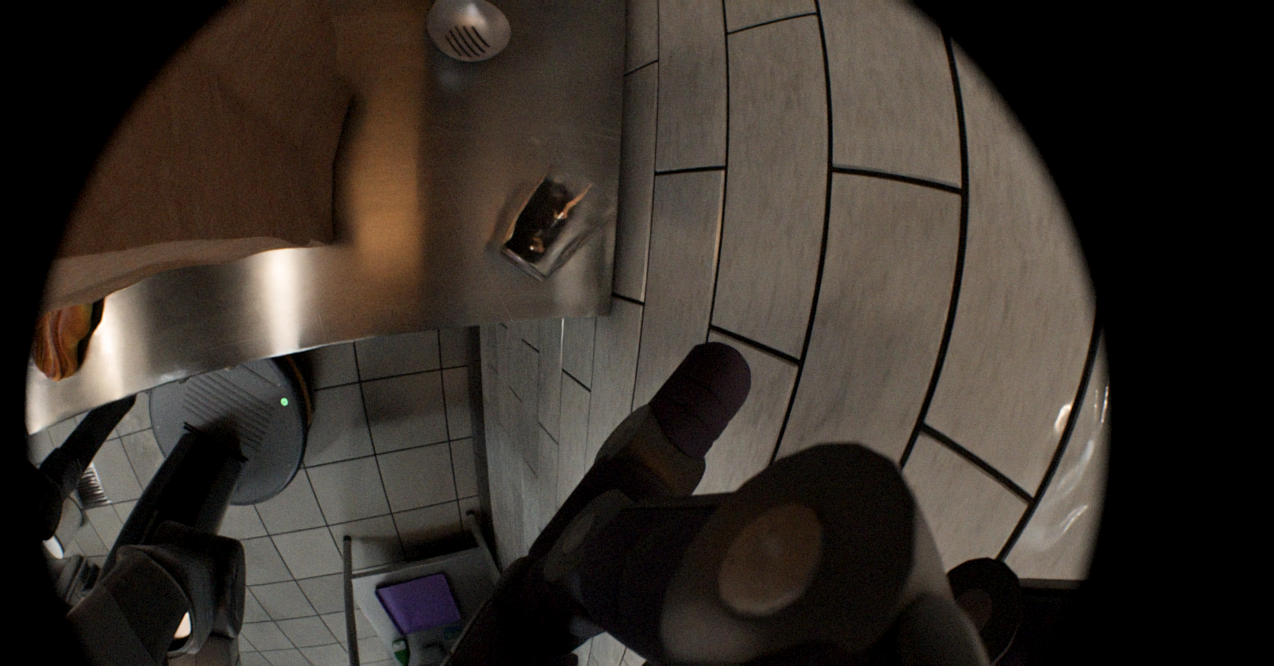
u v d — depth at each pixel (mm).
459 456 1470
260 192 96
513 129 296
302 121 143
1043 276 60
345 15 149
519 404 889
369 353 1133
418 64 219
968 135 69
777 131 194
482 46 227
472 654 53
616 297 452
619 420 495
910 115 98
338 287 297
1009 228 72
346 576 1182
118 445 672
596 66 286
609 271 420
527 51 252
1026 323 79
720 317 307
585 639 61
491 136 292
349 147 237
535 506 916
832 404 222
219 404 724
